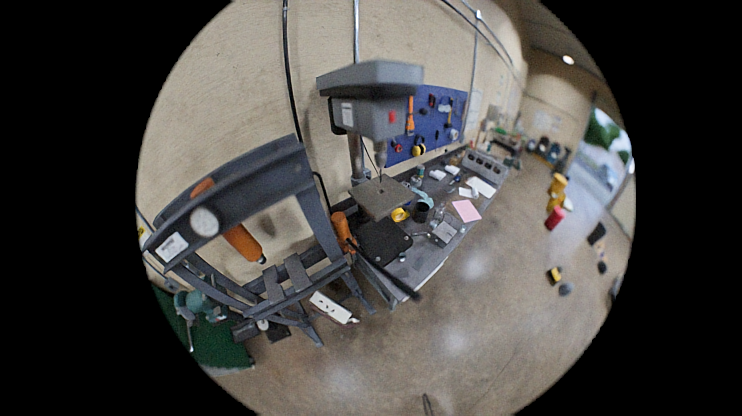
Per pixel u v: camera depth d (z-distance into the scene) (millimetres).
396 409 500
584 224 1840
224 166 320
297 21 308
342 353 959
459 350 937
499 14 802
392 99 395
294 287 632
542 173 3628
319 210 554
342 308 1067
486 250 1803
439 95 1132
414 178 1377
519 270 1495
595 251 1206
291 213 883
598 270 877
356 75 329
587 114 1950
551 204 2193
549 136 4088
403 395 628
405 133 1140
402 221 1075
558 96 2833
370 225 998
